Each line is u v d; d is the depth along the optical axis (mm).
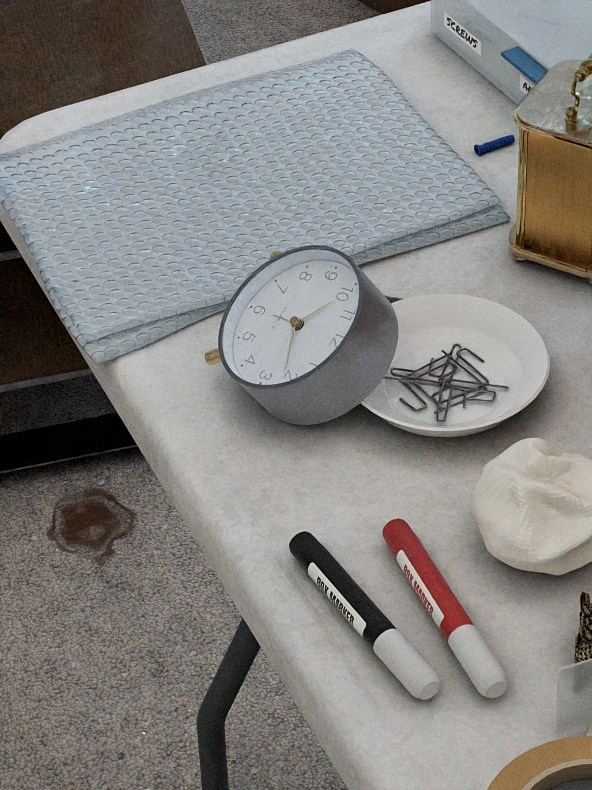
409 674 1025
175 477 1177
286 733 1960
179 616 2080
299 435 1188
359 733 1021
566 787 938
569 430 1181
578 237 1259
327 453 1175
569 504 1063
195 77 1479
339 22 2929
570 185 1237
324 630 1073
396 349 1230
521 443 1095
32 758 1950
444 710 1029
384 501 1144
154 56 2058
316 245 1190
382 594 1091
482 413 1187
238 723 1971
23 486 2234
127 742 1960
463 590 1090
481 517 1079
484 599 1085
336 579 1077
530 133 1229
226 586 1144
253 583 1103
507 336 1224
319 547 1096
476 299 1236
